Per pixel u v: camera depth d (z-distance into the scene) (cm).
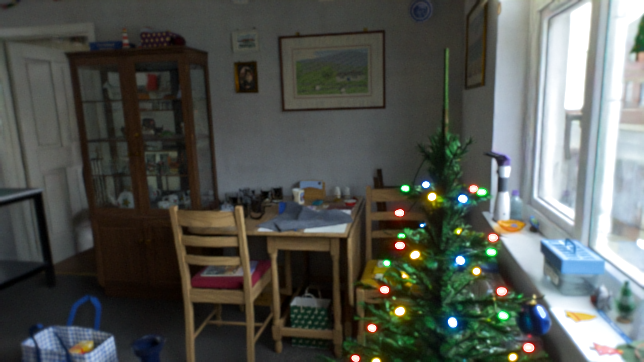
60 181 393.7
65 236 399.1
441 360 65.0
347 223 227.8
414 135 285.7
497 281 143.9
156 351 187.4
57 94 389.6
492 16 182.3
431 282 64.8
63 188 397.2
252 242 321.6
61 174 394.8
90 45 285.0
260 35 291.6
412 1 268.1
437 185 62.8
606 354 80.6
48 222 381.4
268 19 288.6
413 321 57.6
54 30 316.5
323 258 313.8
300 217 233.1
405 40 275.6
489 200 187.8
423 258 58.9
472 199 60.1
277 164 306.6
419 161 288.3
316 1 280.9
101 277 309.1
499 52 173.0
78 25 312.4
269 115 300.9
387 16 274.8
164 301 305.0
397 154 290.1
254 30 290.5
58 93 390.7
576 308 99.1
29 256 365.8
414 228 291.5
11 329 271.4
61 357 192.2
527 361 61.5
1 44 339.9
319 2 280.7
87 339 210.6
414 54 276.2
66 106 401.5
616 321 92.8
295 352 236.5
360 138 292.5
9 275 301.7
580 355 83.4
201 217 206.7
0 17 324.1
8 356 240.9
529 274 119.3
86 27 311.7
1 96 340.0
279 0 285.0
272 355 234.3
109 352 201.3
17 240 358.2
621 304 91.6
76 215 412.5
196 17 297.2
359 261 249.9
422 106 281.3
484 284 143.9
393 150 290.1
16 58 348.3
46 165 377.7
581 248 110.3
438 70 275.4
